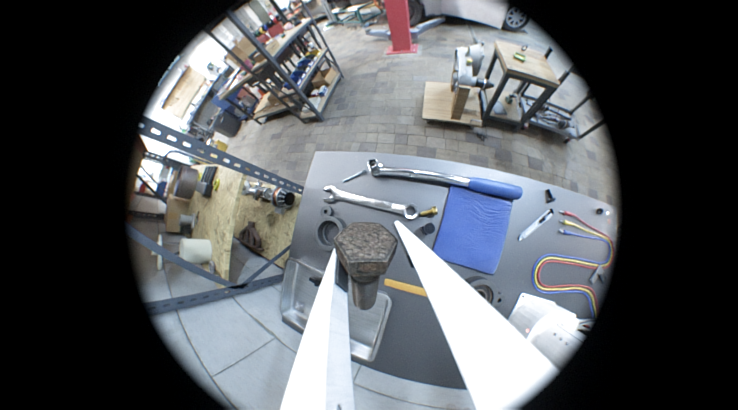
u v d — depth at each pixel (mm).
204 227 443
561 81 395
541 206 237
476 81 717
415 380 244
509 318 217
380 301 307
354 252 76
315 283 336
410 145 1255
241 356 196
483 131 1085
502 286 241
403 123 1307
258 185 853
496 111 920
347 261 72
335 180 390
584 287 159
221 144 2308
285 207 727
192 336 163
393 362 270
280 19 819
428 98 1143
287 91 1160
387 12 989
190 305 222
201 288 328
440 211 307
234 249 773
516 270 237
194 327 187
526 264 231
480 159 1065
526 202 251
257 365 196
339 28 2259
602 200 597
